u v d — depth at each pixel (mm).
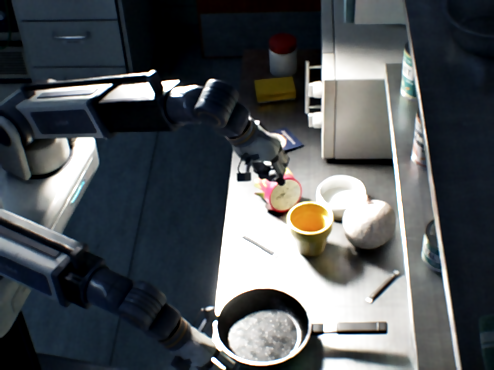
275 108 2445
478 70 1328
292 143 2315
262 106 2455
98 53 3648
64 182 1959
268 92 2445
